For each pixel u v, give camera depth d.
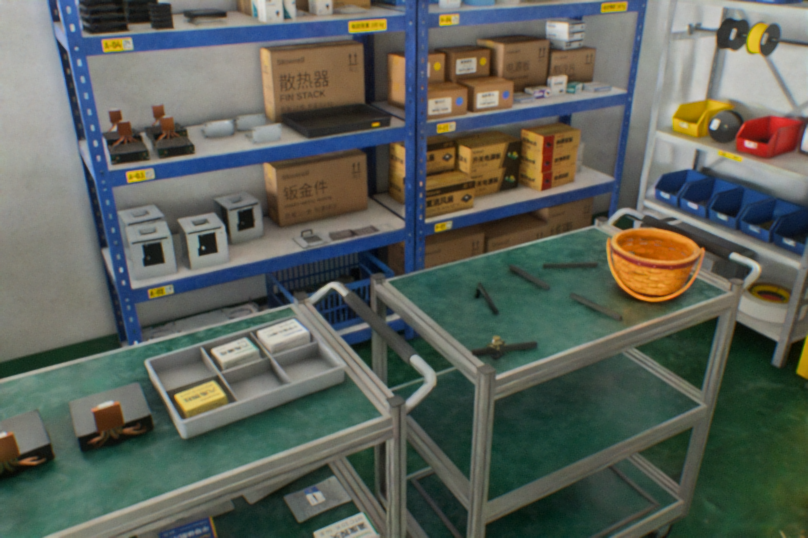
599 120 3.919
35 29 2.410
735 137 3.084
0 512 1.100
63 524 1.078
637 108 3.902
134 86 2.640
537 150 3.307
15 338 2.784
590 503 2.051
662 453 2.535
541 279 1.812
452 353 1.492
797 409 2.762
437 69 3.000
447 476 1.650
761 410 2.757
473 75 3.102
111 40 2.126
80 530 1.071
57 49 2.439
